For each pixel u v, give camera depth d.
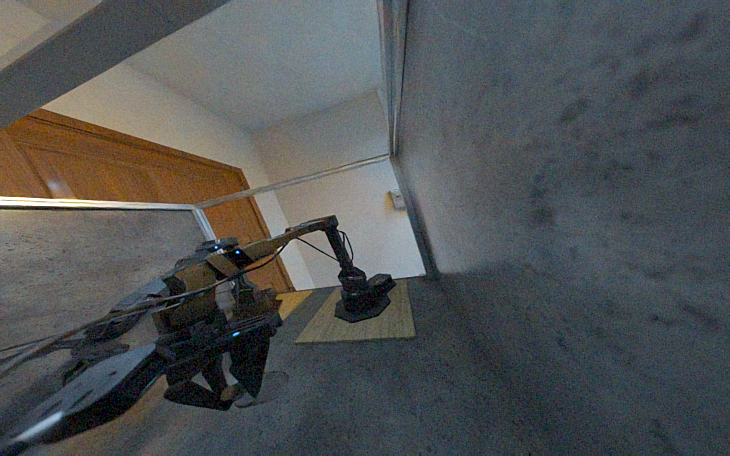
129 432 0.310
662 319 0.062
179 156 0.984
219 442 0.265
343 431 0.248
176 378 0.176
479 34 0.100
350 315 0.522
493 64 0.097
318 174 0.685
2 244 0.412
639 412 0.081
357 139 1.537
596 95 0.060
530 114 0.086
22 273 0.423
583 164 0.071
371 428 0.245
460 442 0.213
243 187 1.376
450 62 0.136
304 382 0.340
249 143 1.623
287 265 1.588
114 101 0.797
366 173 1.584
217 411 0.316
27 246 0.438
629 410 0.085
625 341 0.077
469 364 0.310
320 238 1.780
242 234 1.232
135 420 0.331
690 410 0.063
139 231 0.636
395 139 0.487
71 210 0.515
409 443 0.221
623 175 0.060
